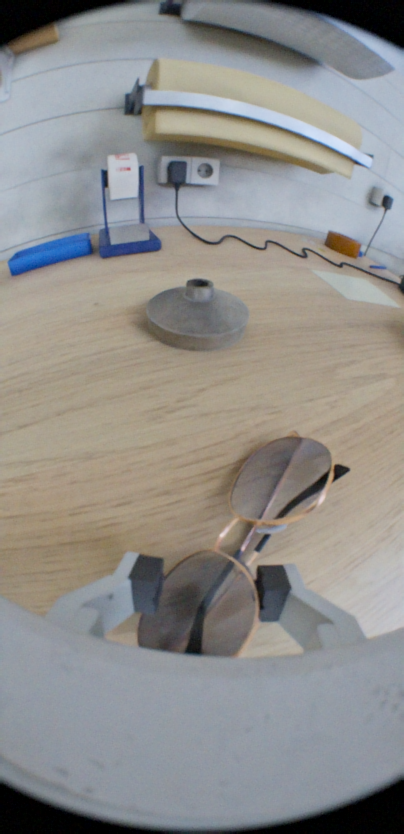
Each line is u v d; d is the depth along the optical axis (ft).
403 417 0.534
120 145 0.956
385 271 1.655
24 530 0.323
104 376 0.542
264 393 0.541
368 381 0.605
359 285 1.144
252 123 0.705
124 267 0.963
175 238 1.318
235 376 0.567
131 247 1.043
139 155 1.064
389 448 0.471
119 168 0.810
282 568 0.250
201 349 0.605
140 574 0.232
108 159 0.772
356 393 0.569
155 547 0.338
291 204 1.653
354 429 0.497
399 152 1.027
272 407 0.518
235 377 0.565
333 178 1.431
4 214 1.007
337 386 0.578
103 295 0.787
